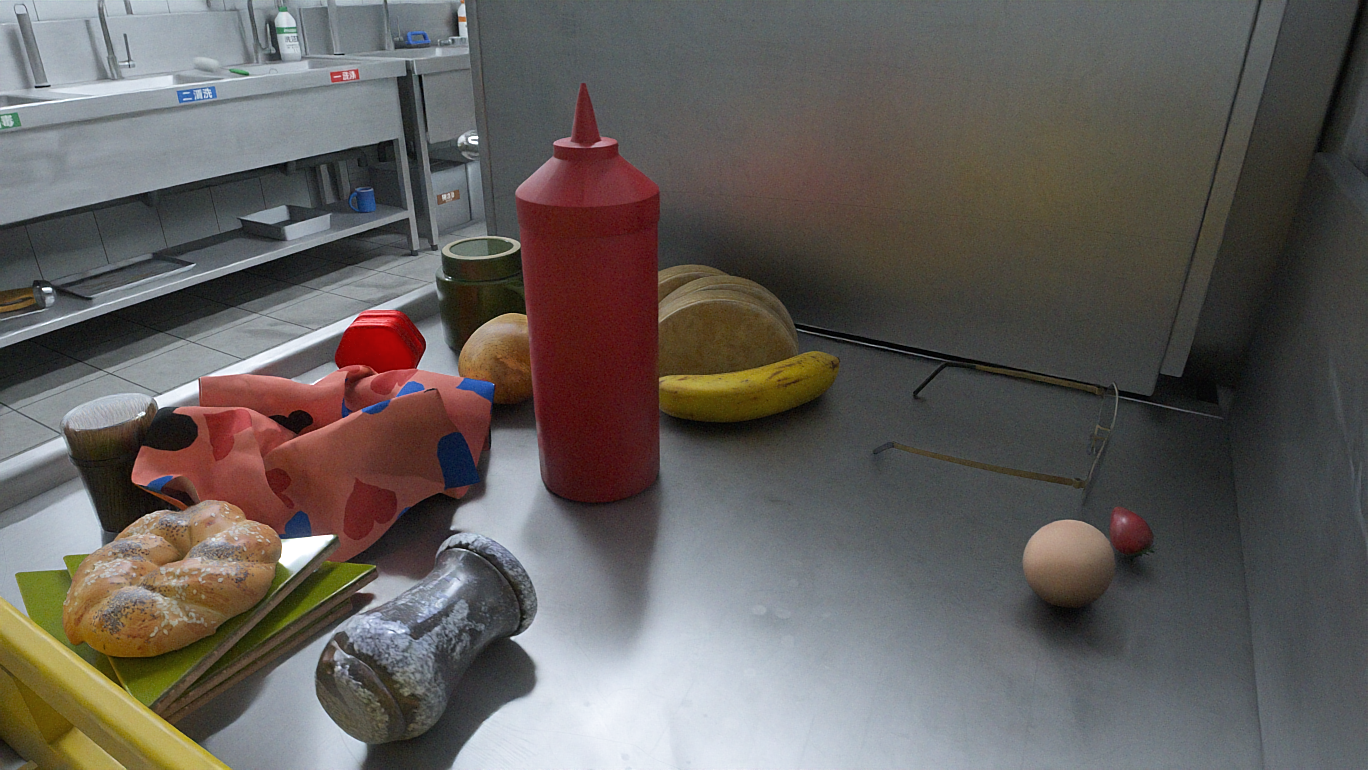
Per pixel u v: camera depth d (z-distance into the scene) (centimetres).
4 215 227.4
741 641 39.2
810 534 46.9
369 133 335.8
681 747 33.7
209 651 34.2
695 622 40.4
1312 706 28.5
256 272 357.0
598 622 40.4
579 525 47.6
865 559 44.8
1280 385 45.2
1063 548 39.2
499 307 68.2
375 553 45.1
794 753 33.4
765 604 41.6
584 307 43.7
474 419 50.1
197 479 44.7
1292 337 45.0
